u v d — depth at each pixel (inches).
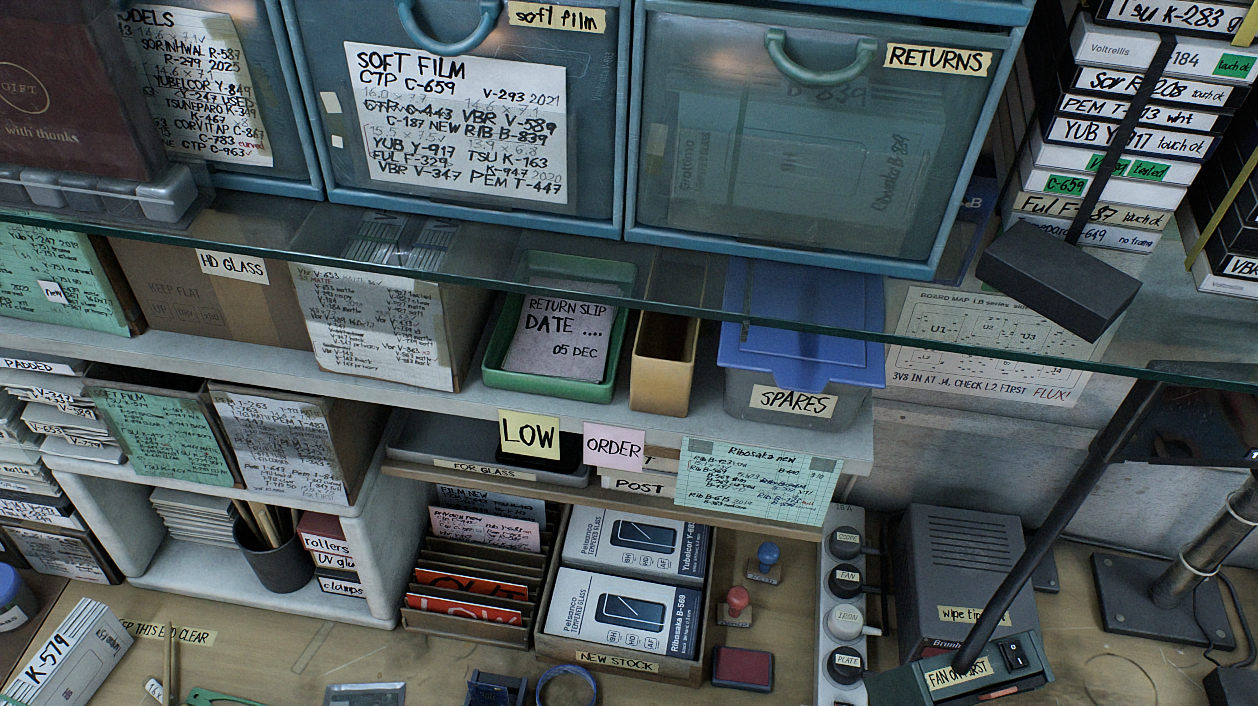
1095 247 23.76
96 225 23.13
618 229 23.03
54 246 26.66
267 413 30.28
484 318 29.57
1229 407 28.91
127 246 26.69
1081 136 21.57
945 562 40.06
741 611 41.61
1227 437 29.99
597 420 27.48
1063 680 40.60
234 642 40.53
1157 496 42.07
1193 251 23.14
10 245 26.98
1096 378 37.49
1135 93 20.54
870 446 27.14
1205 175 23.44
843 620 39.79
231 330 28.71
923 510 41.81
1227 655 41.64
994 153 26.13
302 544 39.64
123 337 29.05
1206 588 43.25
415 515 41.60
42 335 29.00
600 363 28.56
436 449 34.93
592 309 30.13
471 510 42.69
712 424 27.50
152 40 21.19
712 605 42.45
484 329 29.79
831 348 25.78
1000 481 43.07
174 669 39.64
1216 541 38.55
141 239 23.19
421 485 41.88
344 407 31.41
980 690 31.93
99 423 33.15
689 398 27.38
